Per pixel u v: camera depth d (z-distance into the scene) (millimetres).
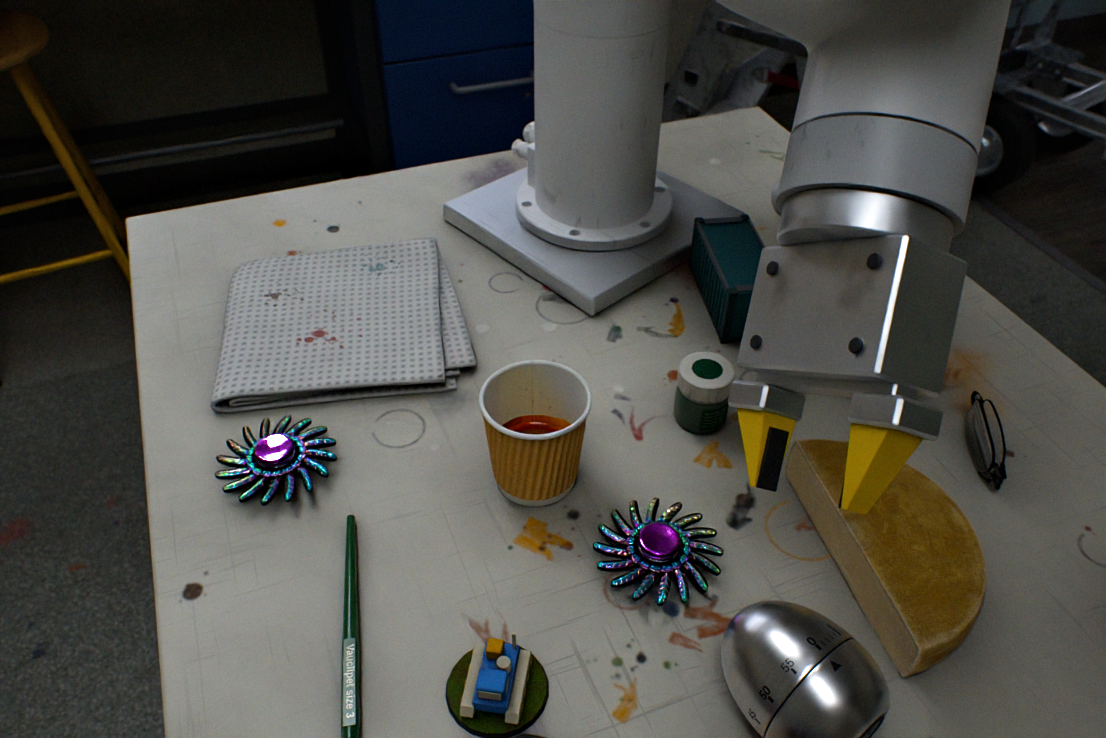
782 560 491
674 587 477
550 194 682
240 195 2482
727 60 1800
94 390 1893
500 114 1985
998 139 2413
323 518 507
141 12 2152
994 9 348
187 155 2407
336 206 752
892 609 439
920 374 337
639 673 439
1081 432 568
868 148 339
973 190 2530
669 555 470
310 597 468
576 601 469
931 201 338
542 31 608
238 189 2505
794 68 2976
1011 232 2408
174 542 493
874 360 328
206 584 473
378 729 416
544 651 447
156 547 490
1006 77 2461
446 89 1901
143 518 1644
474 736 414
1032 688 437
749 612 409
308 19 2306
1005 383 601
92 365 1951
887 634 446
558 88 622
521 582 477
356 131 2238
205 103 2340
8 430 1803
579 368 605
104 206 2004
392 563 485
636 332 635
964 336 638
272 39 2303
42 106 1701
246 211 744
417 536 499
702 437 559
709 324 643
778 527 508
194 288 664
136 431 1807
